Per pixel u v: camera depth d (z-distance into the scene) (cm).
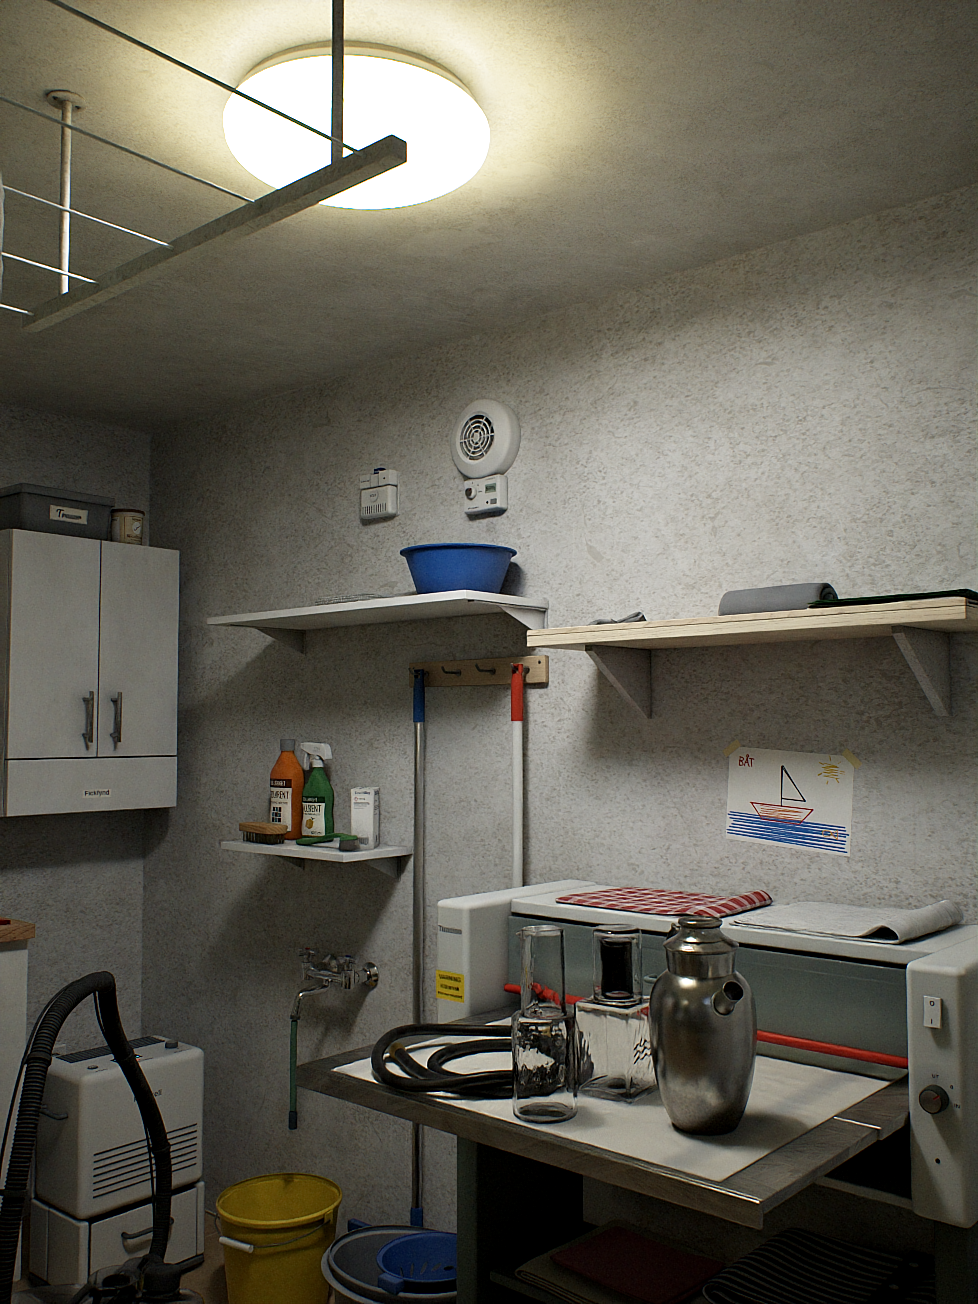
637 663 232.1
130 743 322.4
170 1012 341.1
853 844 206.3
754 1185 129.7
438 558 243.9
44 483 335.1
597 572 246.0
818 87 167.7
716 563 227.2
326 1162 293.6
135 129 179.0
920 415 201.8
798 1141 143.3
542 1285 200.9
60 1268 271.6
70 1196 270.2
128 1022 347.9
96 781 313.9
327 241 220.2
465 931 207.3
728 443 226.6
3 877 321.3
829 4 148.5
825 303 214.5
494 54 159.3
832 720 209.9
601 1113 153.3
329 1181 281.8
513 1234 215.0
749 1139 143.7
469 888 265.9
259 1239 258.2
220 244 144.0
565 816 248.7
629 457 241.9
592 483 248.0
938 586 198.4
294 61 154.9
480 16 150.8
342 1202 289.0
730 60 160.9
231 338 274.5
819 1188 207.5
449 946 209.3
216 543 336.5
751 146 184.6
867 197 202.4
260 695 319.8
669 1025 144.8
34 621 302.9
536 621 252.4
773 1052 182.0
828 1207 206.3
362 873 289.6
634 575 239.8
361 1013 287.6
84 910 338.9
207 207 205.7
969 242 197.6
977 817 192.4
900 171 193.0
